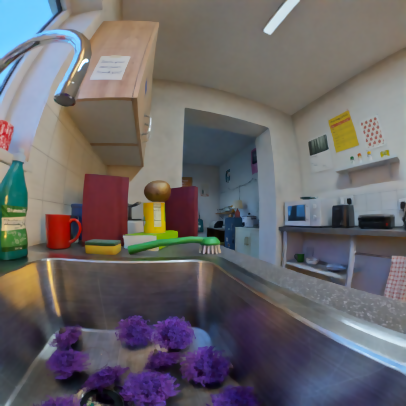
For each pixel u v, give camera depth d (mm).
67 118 459
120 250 390
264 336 143
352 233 836
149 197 499
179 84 1373
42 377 90
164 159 1304
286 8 459
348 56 670
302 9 444
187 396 135
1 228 158
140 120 663
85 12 305
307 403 60
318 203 1196
